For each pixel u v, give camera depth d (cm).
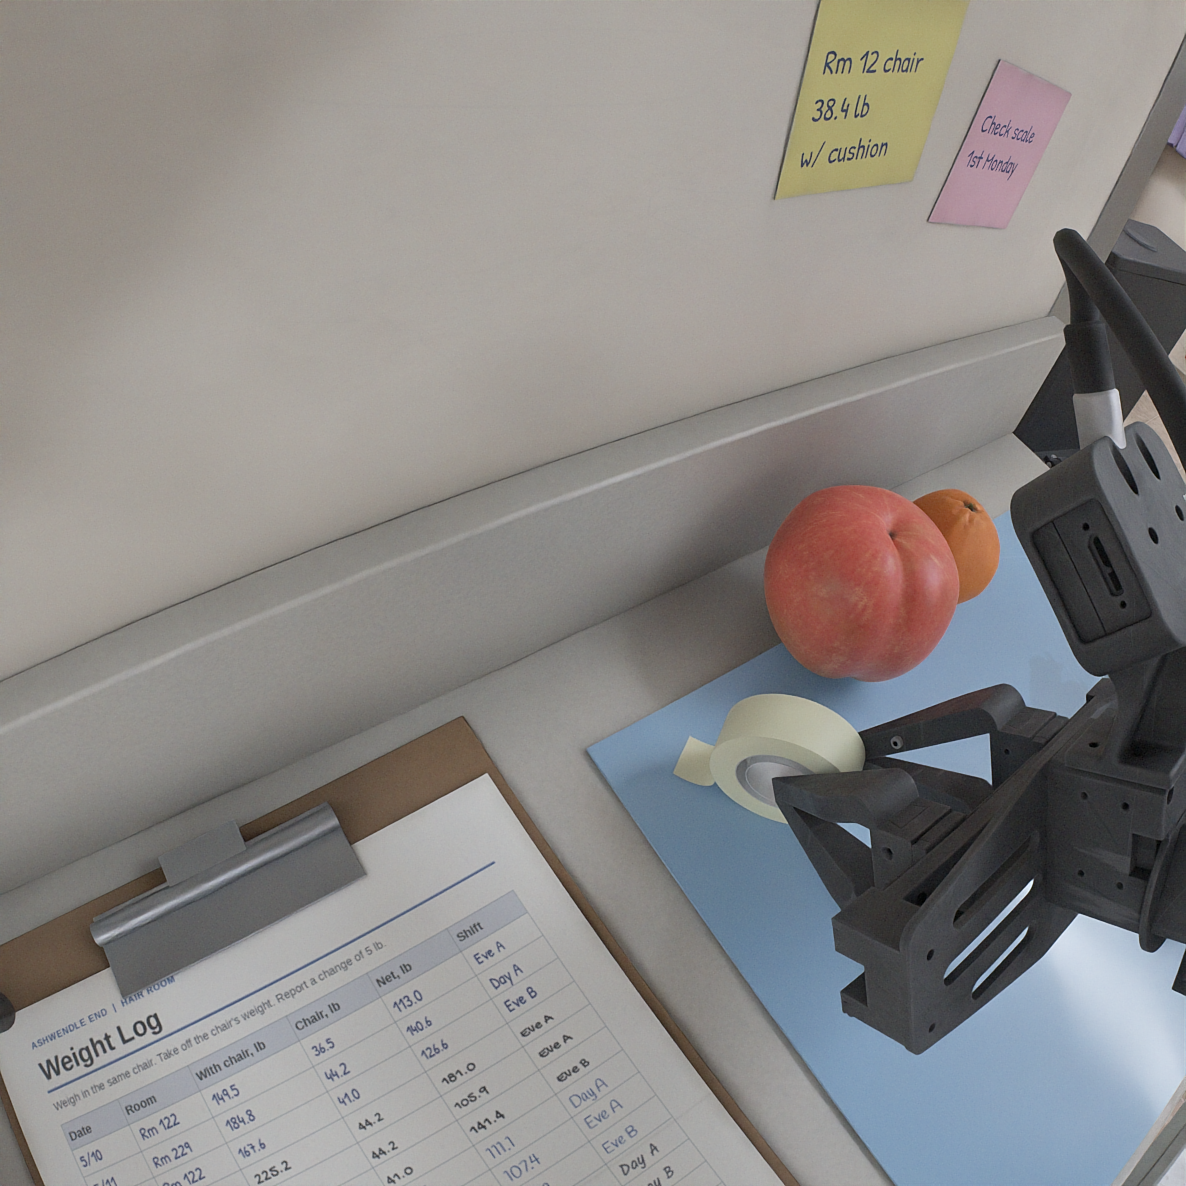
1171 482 14.9
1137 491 14.1
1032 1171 21.7
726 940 26.5
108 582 19.2
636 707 32.1
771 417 30.2
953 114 23.7
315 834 25.8
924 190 26.4
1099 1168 21.6
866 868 22.9
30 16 8.6
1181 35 26.2
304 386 18.8
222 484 19.5
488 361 21.9
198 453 18.3
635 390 26.6
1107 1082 23.8
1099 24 23.0
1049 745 21.2
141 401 16.1
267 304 16.4
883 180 24.6
